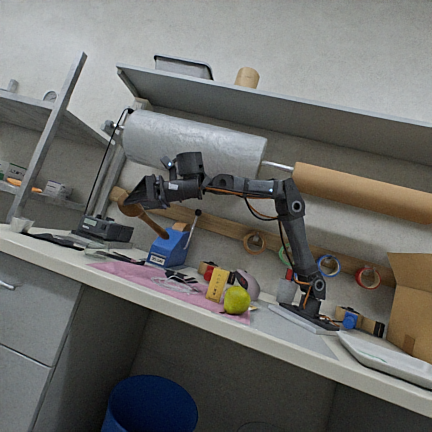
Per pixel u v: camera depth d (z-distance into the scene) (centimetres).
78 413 79.7
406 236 111.8
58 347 61.1
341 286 111.8
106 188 131.1
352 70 129.0
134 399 90.1
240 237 119.1
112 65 150.2
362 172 119.3
